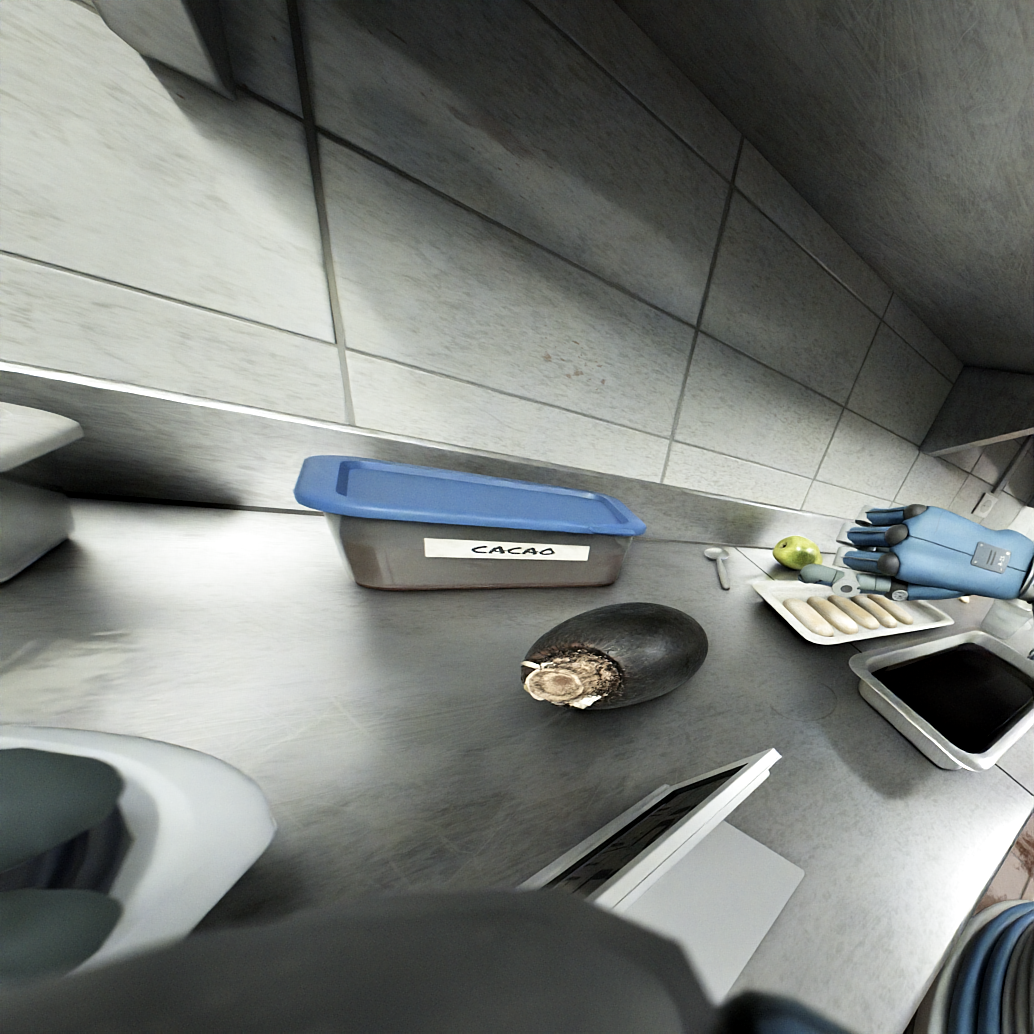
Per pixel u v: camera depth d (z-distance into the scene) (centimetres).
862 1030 13.4
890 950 15.9
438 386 28.9
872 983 14.7
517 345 30.2
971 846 22.2
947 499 88.2
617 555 32.2
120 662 15.5
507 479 30.8
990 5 16.8
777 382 45.3
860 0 18.5
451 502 25.0
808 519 61.8
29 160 17.2
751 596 42.3
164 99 18.0
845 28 19.9
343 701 17.2
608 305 32.0
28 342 19.4
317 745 15.3
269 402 24.9
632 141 27.4
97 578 18.3
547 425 34.5
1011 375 58.0
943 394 64.8
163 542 21.4
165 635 17.0
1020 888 97.0
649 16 23.5
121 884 8.6
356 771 15.0
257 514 26.2
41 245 18.3
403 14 20.1
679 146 28.9
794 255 38.2
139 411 21.8
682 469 44.8
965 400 63.1
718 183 31.5
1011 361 54.2
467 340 28.4
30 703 13.4
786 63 23.1
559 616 27.7
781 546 53.4
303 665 18.0
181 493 24.3
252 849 10.1
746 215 33.9
